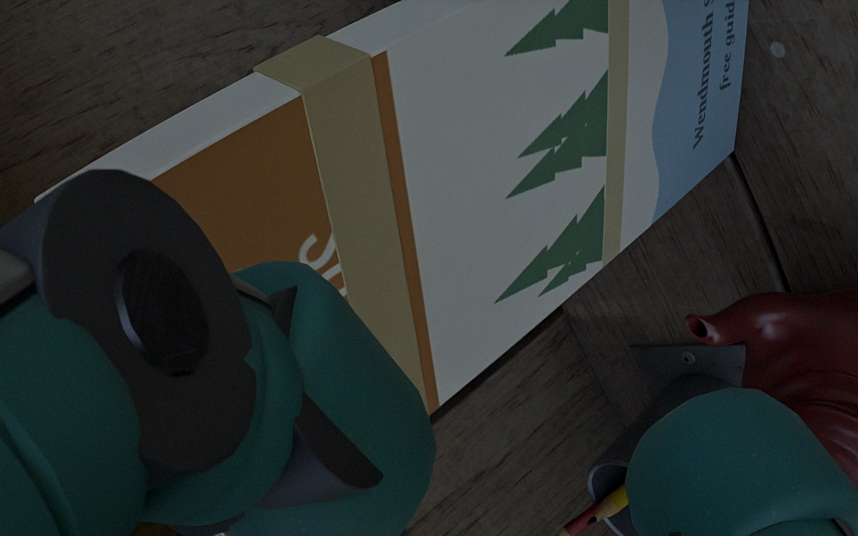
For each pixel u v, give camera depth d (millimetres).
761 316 233
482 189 175
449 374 199
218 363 59
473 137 165
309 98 130
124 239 54
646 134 217
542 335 399
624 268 351
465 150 165
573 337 409
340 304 79
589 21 175
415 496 82
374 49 137
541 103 176
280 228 139
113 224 53
